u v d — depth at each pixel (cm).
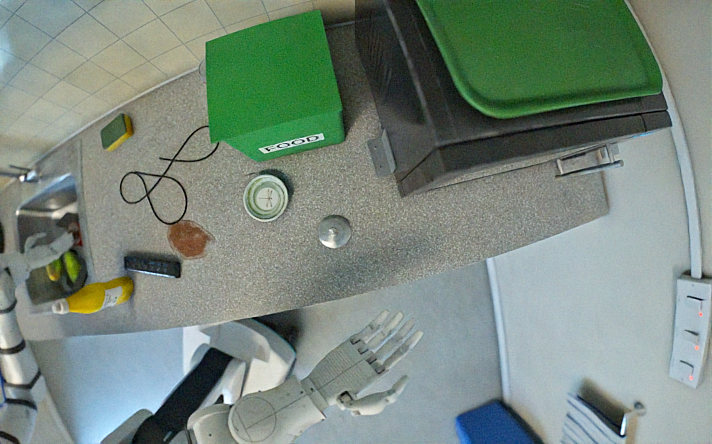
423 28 27.0
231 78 35.9
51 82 34.9
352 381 33.5
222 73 36.0
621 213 52.2
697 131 26.5
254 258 55.4
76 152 55.8
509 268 122.4
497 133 26.8
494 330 145.0
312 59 36.0
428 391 144.2
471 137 26.7
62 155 55.8
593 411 58.8
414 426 143.6
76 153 55.8
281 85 35.9
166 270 53.0
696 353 27.2
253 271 55.3
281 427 26.7
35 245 62.6
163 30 40.1
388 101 41.7
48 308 54.7
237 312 55.1
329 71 35.9
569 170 55.7
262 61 36.0
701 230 29.2
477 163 26.8
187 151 55.9
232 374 89.4
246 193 53.5
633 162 45.2
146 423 52.8
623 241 52.7
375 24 34.4
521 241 55.4
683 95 27.4
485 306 145.3
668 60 27.8
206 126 55.6
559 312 85.7
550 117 26.8
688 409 26.7
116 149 56.0
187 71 56.0
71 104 45.0
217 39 36.1
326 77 35.9
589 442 54.7
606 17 26.8
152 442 49.0
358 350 37.7
